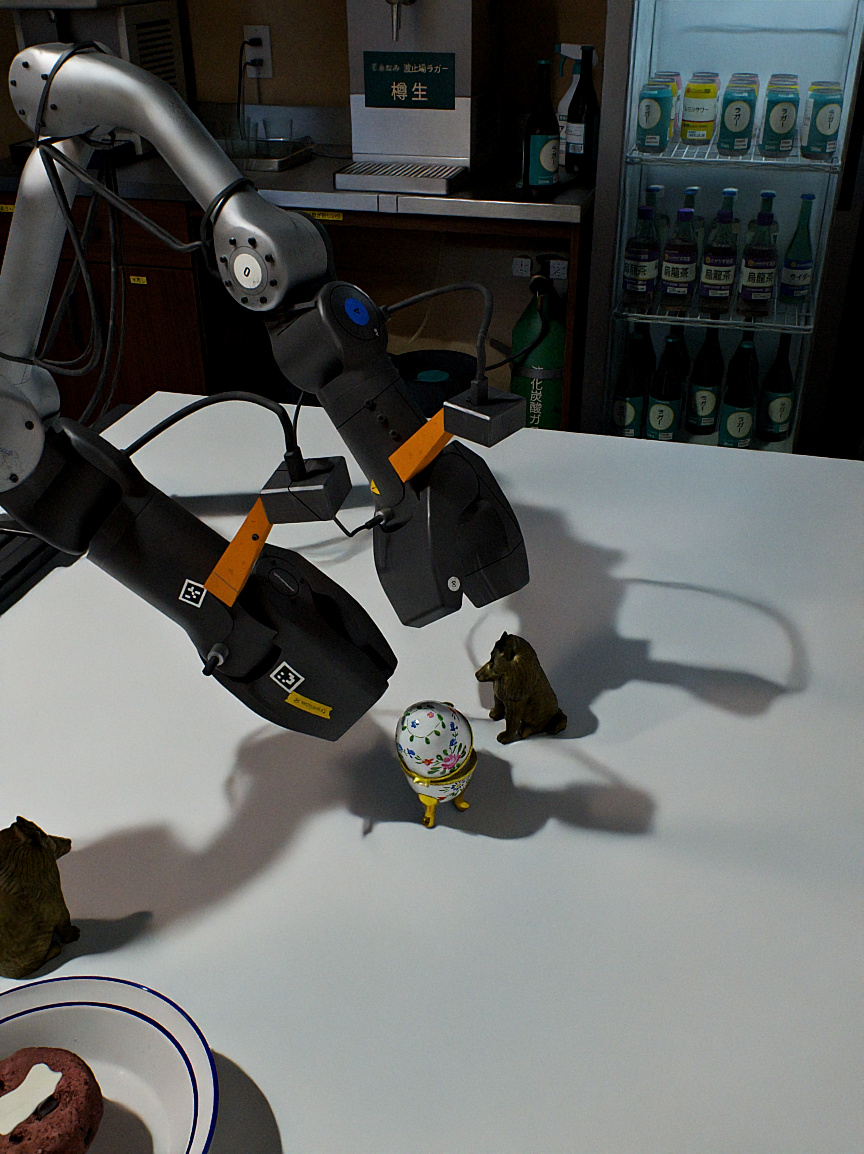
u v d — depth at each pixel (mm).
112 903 751
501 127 2715
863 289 2698
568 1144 600
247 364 2879
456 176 2325
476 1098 624
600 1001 679
